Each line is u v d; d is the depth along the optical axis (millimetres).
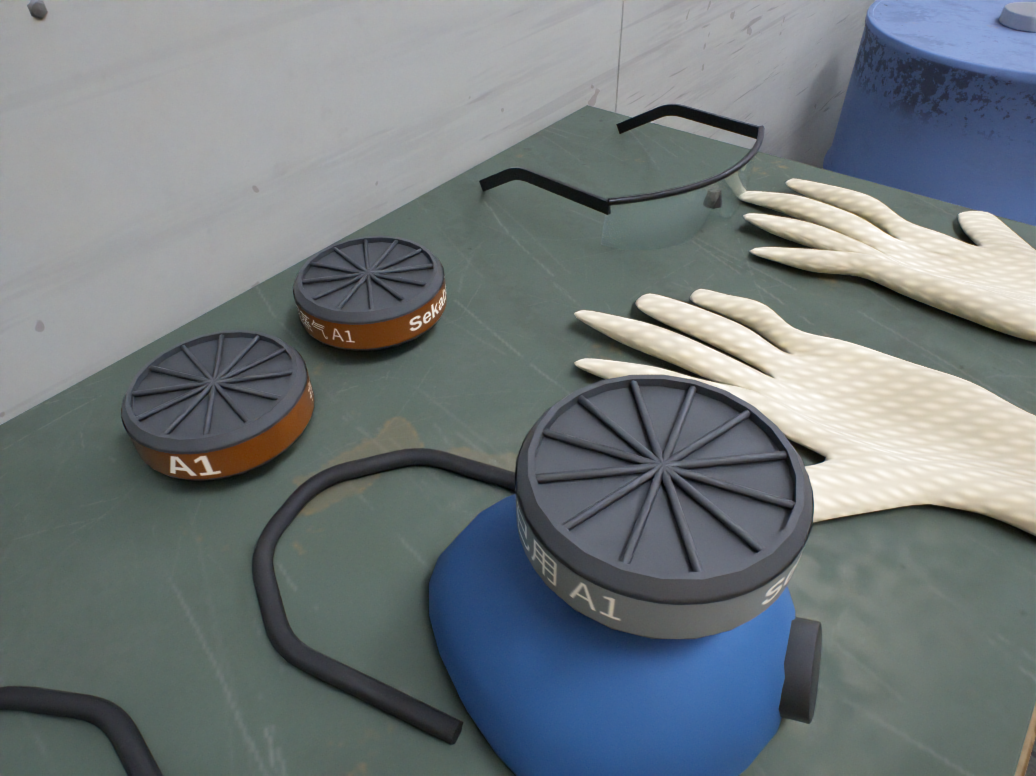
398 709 238
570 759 206
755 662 206
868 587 275
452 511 306
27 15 302
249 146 406
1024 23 855
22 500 315
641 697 200
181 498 314
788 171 529
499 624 223
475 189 519
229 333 345
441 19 477
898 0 964
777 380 353
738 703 204
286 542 296
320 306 359
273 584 274
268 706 246
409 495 313
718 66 823
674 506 184
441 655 245
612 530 182
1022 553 285
